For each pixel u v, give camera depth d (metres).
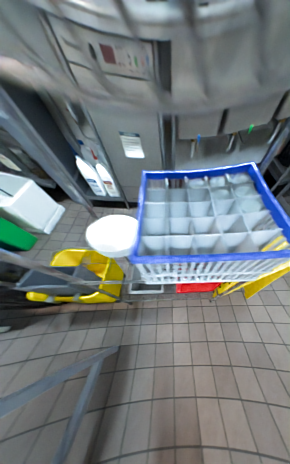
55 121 1.598
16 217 1.276
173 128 1.122
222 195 0.478
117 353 0.867
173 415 0.735
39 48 0.107
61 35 0.949
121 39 0.932
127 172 1.351
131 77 1.004
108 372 0.822
